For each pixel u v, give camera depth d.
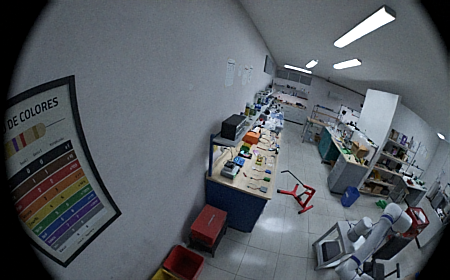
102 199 0.360
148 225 0.673
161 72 0.552
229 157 1.766
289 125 6.272
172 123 0.748
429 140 1.179
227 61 1.170
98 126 0.332
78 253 0.167
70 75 0.174
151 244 0.703
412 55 0.376
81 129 0.257
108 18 0.207
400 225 0.335
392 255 0.444
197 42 0.702
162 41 0.477
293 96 6.575
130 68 0.391
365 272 0.523
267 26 1.524
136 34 0.344
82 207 0.260
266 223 1.832
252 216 1.431
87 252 0.222
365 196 2.285
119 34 0.281
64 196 0.191
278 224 1.817
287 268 1.152
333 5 0.563
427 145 1.254
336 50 1.548
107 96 0.339
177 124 0.795
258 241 1.545
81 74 0.216
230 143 1.167
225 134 1.216
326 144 3.658
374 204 1.994
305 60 3.218
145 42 0.401
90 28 0.171
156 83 0.548
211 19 0.717
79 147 0.261
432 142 1.100
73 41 0.140
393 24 0.296
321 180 2.864
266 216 1.951
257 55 2.145
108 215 0.383
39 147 0.111
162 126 0.675
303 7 0.782
